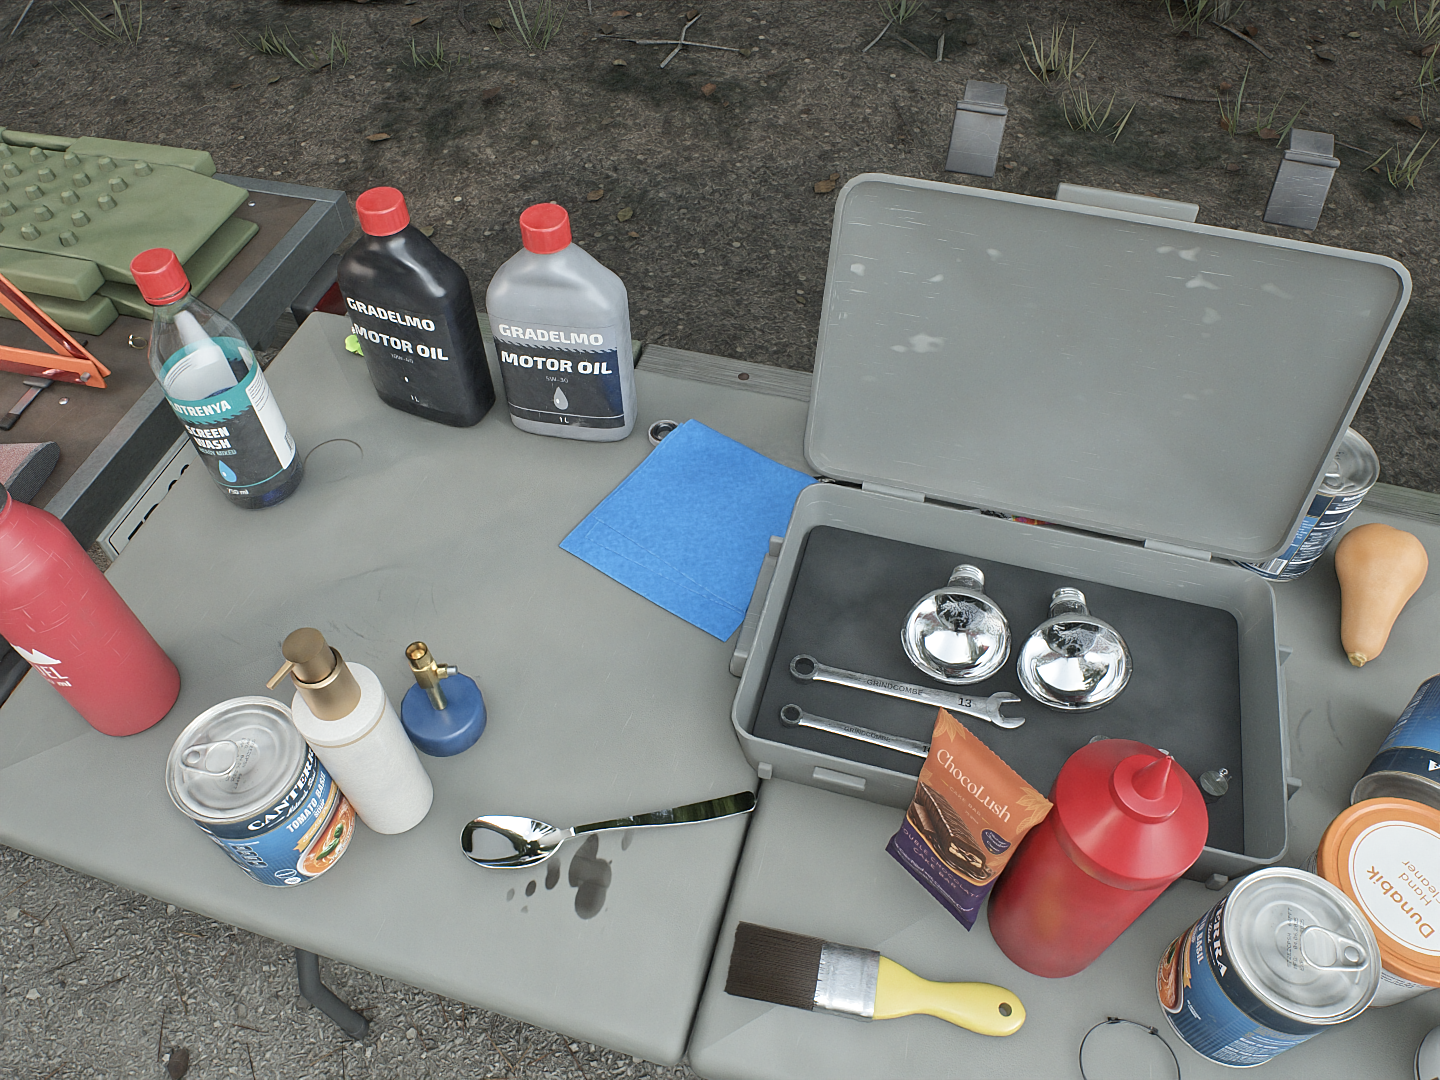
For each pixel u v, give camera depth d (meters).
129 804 0.734
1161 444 0.749
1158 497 0.774
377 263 0.844
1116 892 0.526
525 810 0.730
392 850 0.712
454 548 0.879
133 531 1.178
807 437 0.816
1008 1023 0.623
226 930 1.412
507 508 0.906
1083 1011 0.639
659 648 0.814
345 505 0.911
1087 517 0.797
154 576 0.864
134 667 0.730
